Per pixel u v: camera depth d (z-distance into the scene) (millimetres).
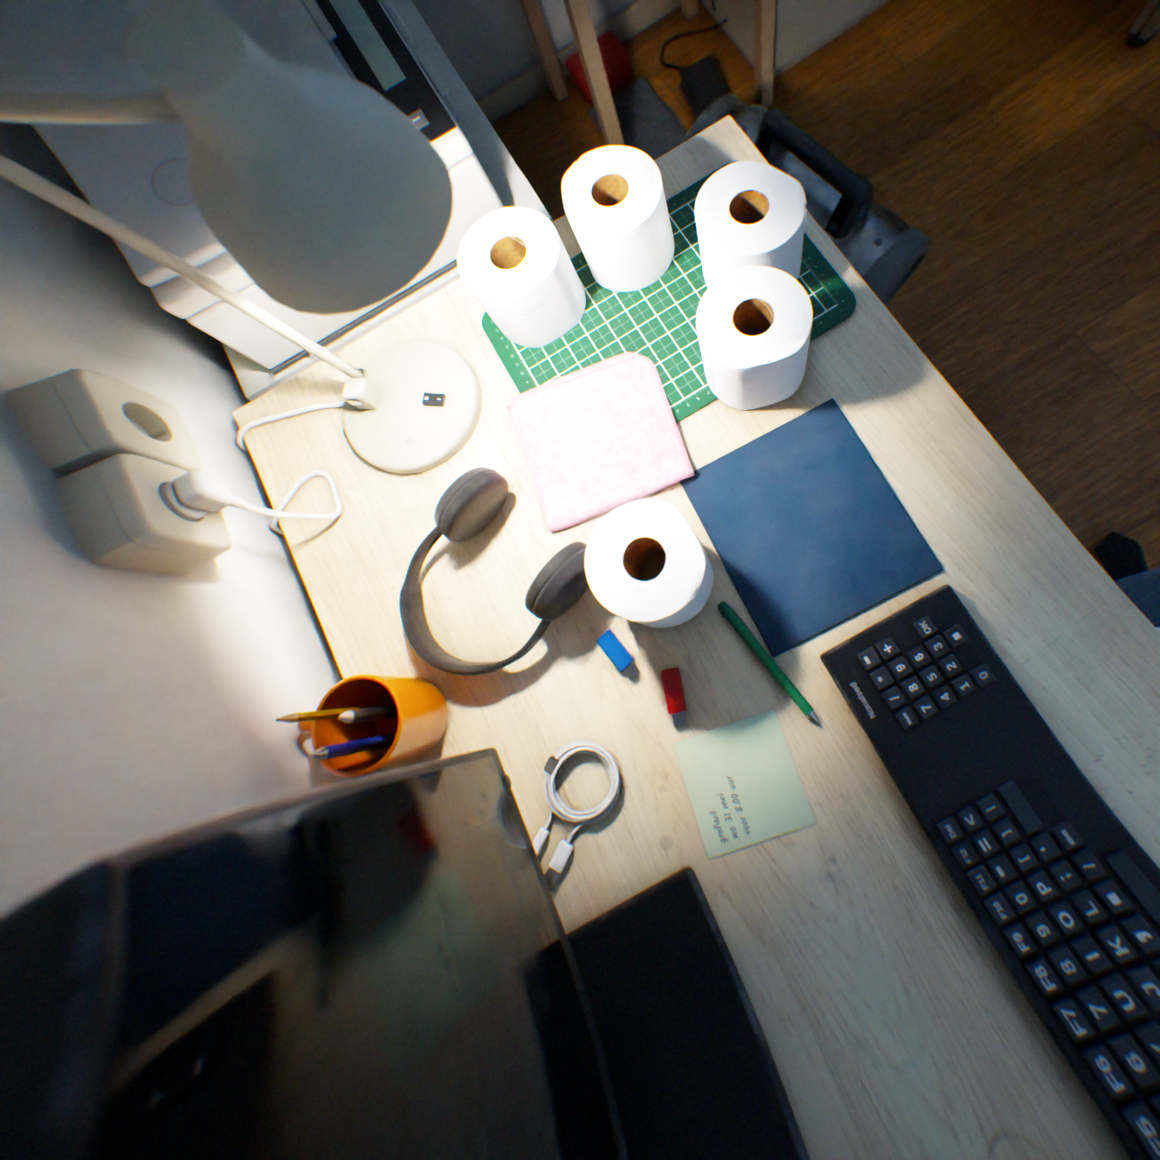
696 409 706
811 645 632
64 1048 233
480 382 755
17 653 463
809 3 1520
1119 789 571
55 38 750
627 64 1721
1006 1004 548
